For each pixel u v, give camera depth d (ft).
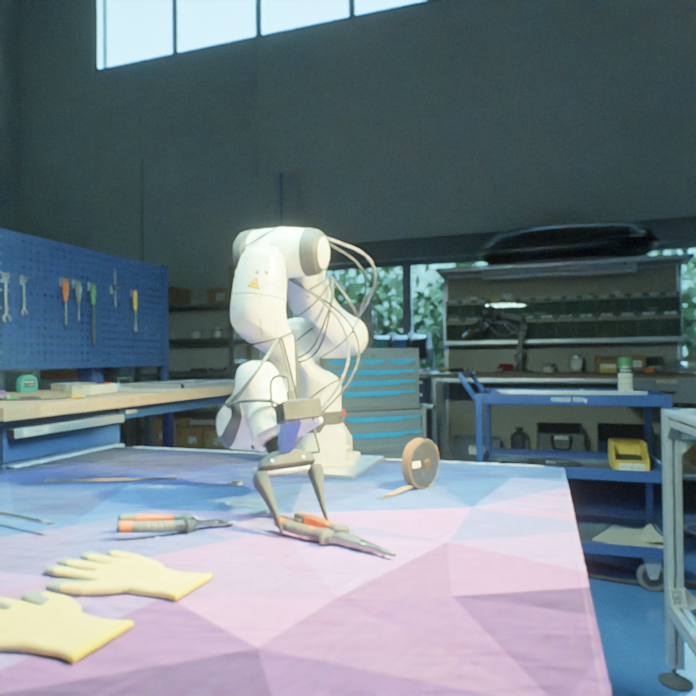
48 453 6.039
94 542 2.984
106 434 6.852
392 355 11.126
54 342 8.870
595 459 9.781
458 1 18.256
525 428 17.099
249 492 4.080
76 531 3.181
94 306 9.549
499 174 17.809
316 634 1.959
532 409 17.041
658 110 16.428
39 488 4.279
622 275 16.305
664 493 5.977
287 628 2.005
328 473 4.553
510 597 2.245
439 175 18.399
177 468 5.022
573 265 15.494
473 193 18.055
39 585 2.415
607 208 16.829
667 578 5.888
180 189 21.462
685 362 23.787
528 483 4.277
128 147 22.224
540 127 17.439
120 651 1.858
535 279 17.047
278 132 20.208
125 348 10.395
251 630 1.993
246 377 3.601
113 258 10.133
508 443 17.249
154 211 21.819
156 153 21.814
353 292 26.973
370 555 2.743
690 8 16.195
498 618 2.065
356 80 19.312
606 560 9.503
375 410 10.905
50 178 23.429
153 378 21.766
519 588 2.332
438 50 18.445
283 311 3.850
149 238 21.879
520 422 17.146
